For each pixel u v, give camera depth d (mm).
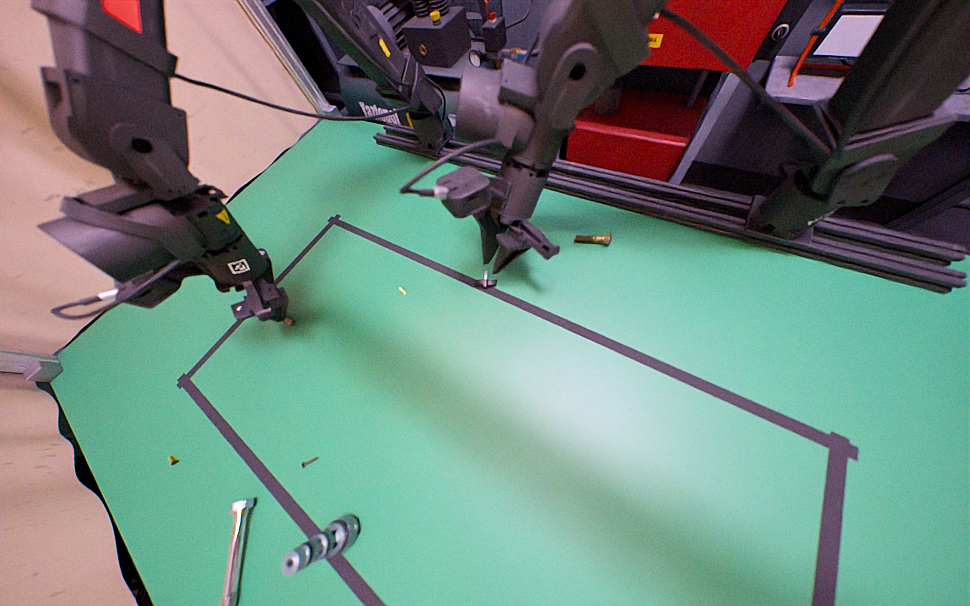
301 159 672
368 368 386
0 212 424
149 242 241
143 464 384
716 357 313
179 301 522
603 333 348
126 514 356
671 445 284
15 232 439
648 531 258
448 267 440
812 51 846
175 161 235
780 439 270
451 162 552
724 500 258
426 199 523
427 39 1167
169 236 249
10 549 287
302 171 647
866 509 239
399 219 512
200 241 274
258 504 332
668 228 399
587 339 349
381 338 404
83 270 507
